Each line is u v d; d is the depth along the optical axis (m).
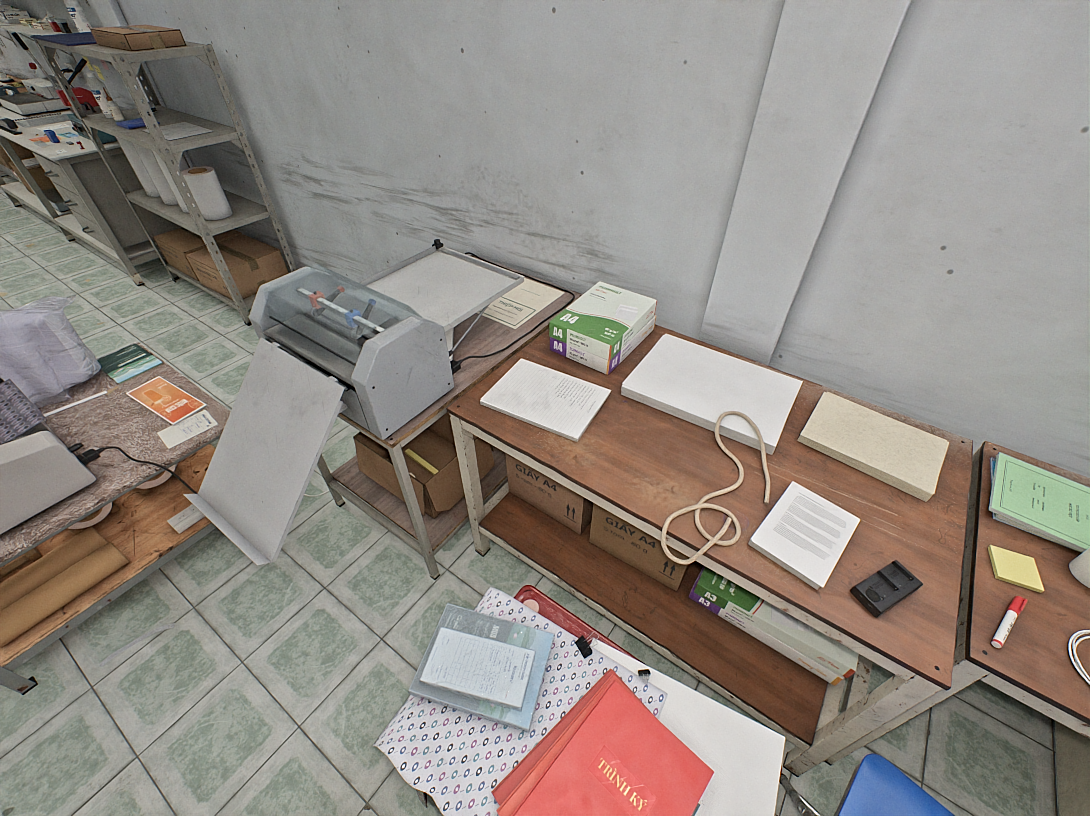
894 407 1.395
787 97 1.107
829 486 1.138
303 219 2.718
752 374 1.391
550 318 1.685
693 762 0.907
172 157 2.280
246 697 1.454
